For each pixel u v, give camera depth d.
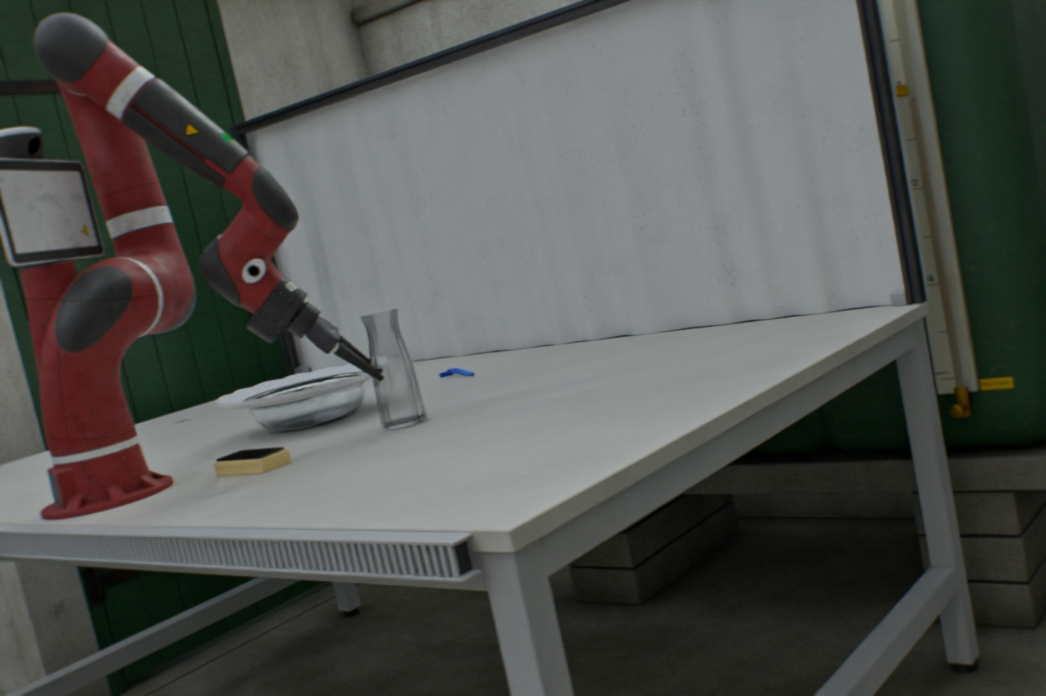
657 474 1.382
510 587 1.173
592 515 1.271
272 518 1.432
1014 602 2.338
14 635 2.983
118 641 3.096
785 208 2.286
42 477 2.270
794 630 2.575
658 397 1.715
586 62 2.494
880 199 2.159
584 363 2.273
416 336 3.024
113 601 3.095
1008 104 2.134
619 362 2.182
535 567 1.186
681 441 1.413
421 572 1.192
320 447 1.914
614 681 2.504
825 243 2.255
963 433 2.303
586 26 2.475
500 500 1.274
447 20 3.769
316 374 2.383
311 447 1.934
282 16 3.746
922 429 2.141
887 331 1.970
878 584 2.743
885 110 2.076
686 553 3.134
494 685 2.620
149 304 1.798
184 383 3.331
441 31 3.795
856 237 2.217
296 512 1.437
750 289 2.388
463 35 3.743
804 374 1.700
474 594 3.313
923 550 2.433
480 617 3.104
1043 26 2.328
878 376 2.364
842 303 2.267
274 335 1.883
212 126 1.794
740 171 2.326
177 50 3.414
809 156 2.234
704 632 2.673
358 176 2.998
